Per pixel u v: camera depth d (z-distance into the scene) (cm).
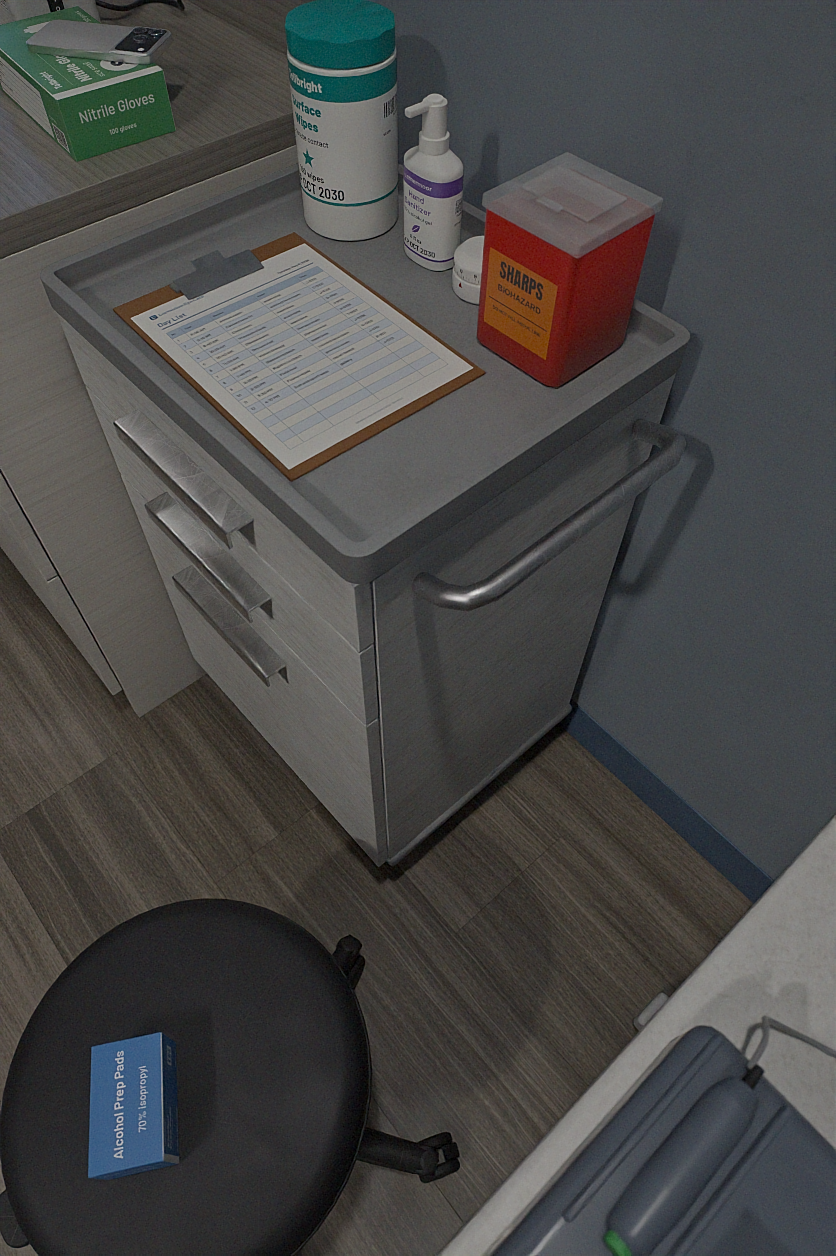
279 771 145.8
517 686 112.5
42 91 86.0
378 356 80.2
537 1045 121.1
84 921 130.7
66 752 147.5
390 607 72.5
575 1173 44.7
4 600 166.7
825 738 99.8
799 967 57.5
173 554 109.5
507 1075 118.9
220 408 75.7
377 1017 123.1
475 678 99.0
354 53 77.2
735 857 129.7
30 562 119.9
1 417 95.9
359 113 81.3
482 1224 49.1
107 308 84.8
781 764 109.0
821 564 86.0
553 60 78.0
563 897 133.5
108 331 78.4
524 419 75.6
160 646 142.5
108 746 148.3
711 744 118.7
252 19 105.9
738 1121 43.1
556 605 102.5
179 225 90.4
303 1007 81.3
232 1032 79.6
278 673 102.0
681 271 79.8
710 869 136.3
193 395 77.2
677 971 127.2
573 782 145.0
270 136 96.1
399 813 112.0
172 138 92.0
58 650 160.0
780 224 69.8
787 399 78.5
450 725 103.6
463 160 93.8
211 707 153.0
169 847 137.7
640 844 138.7
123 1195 72.3
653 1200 41.0
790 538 87.3
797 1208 43.5
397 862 123.9
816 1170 44.4
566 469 79.6
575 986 125.8
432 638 82.9
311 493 70.1
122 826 139.7
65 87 85.2
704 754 121.5
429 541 68.1
